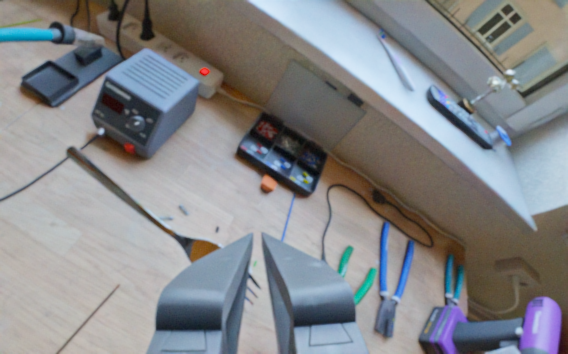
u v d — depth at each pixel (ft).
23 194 0.903
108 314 0.870
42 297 0.797
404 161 1.644
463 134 1.529
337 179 1.698
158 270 1.013
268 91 1.644
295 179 1.500
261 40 1.366
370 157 1.745
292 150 1.611
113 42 1.414
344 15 1.544
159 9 1.439
